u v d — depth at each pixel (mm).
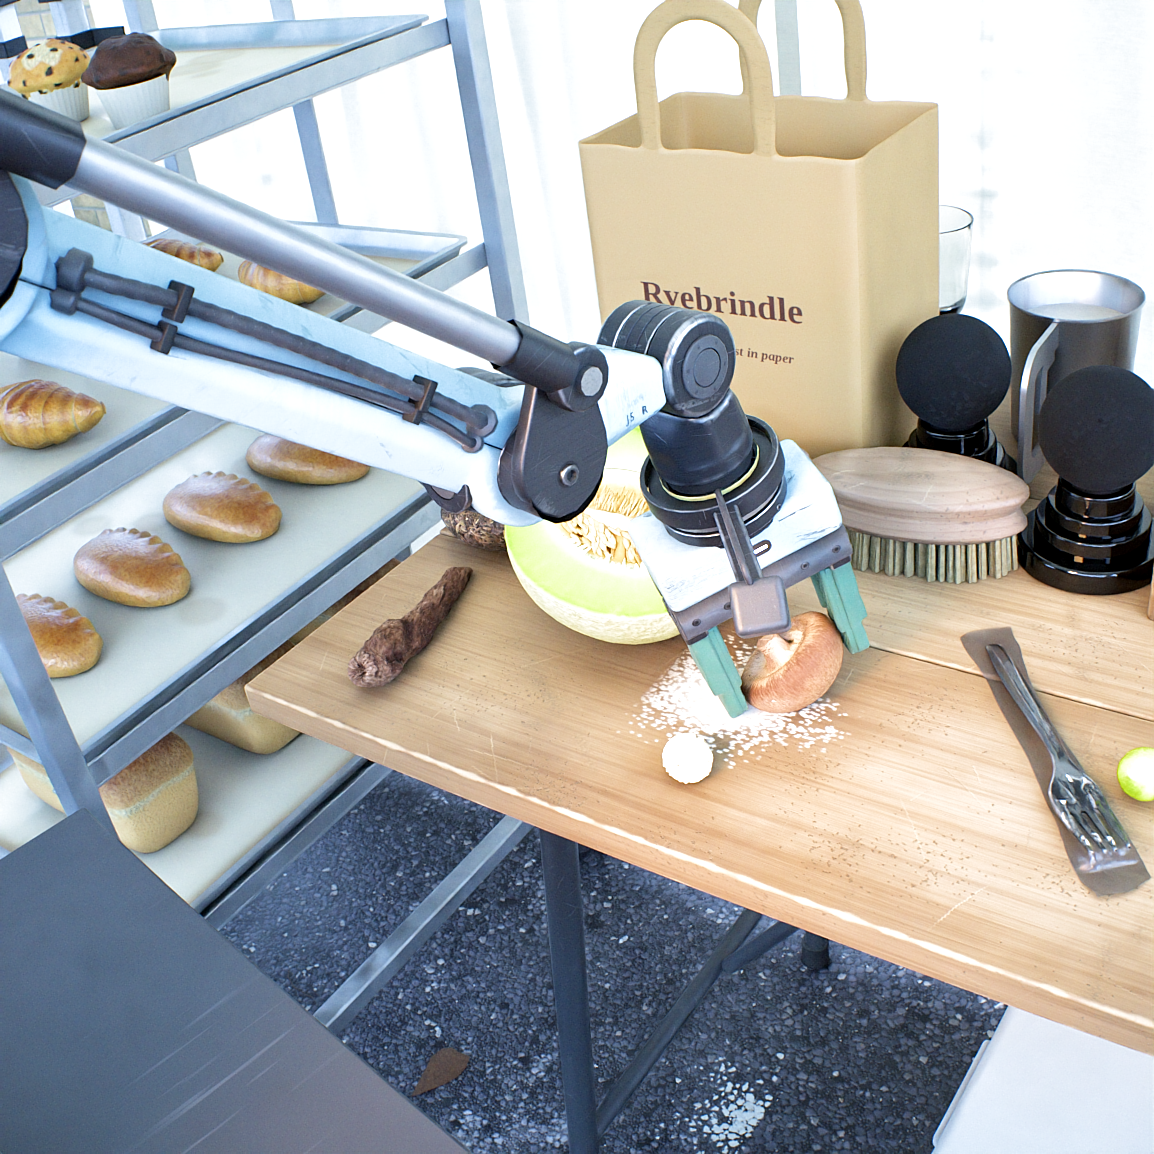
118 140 955
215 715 1384
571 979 936
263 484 1448
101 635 1233
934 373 832
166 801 1278
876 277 847
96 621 1256
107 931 647
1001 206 1111
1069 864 616
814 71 1141
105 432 1082
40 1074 574
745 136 974
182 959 626
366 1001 1378
